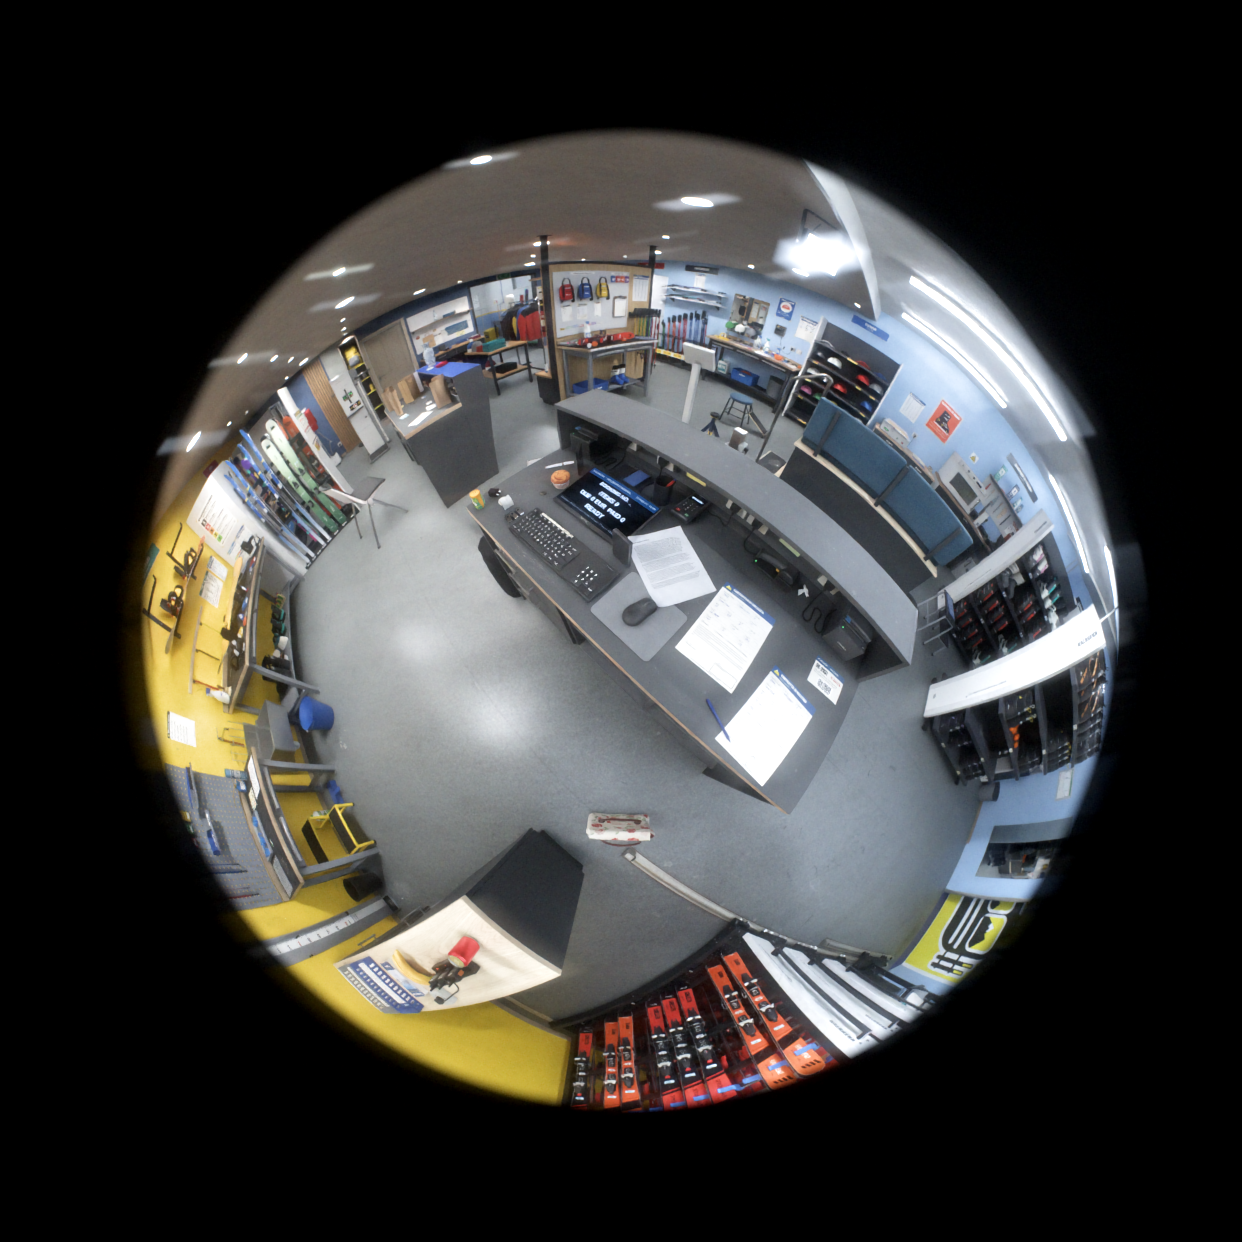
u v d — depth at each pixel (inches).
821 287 39.44
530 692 59.95
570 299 60.34
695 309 108.66
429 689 57.94
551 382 99.23
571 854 45.68
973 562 72.19
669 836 48.44
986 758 29.23
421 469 93.18
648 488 39.79
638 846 47.31
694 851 46.86
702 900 40.84
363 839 36.66
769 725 26.82
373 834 38.50
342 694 53.46
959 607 62.89
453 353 114.94
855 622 27.04
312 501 58.44
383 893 29.76
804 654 30.32
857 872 39.15
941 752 51.91
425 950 10.24
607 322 82.01
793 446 111.62
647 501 36.05
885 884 34.05
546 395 109.16
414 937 11.00
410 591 68.47
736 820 49.83
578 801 51.00
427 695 57.28
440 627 64.66
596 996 24.25
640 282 66.91
